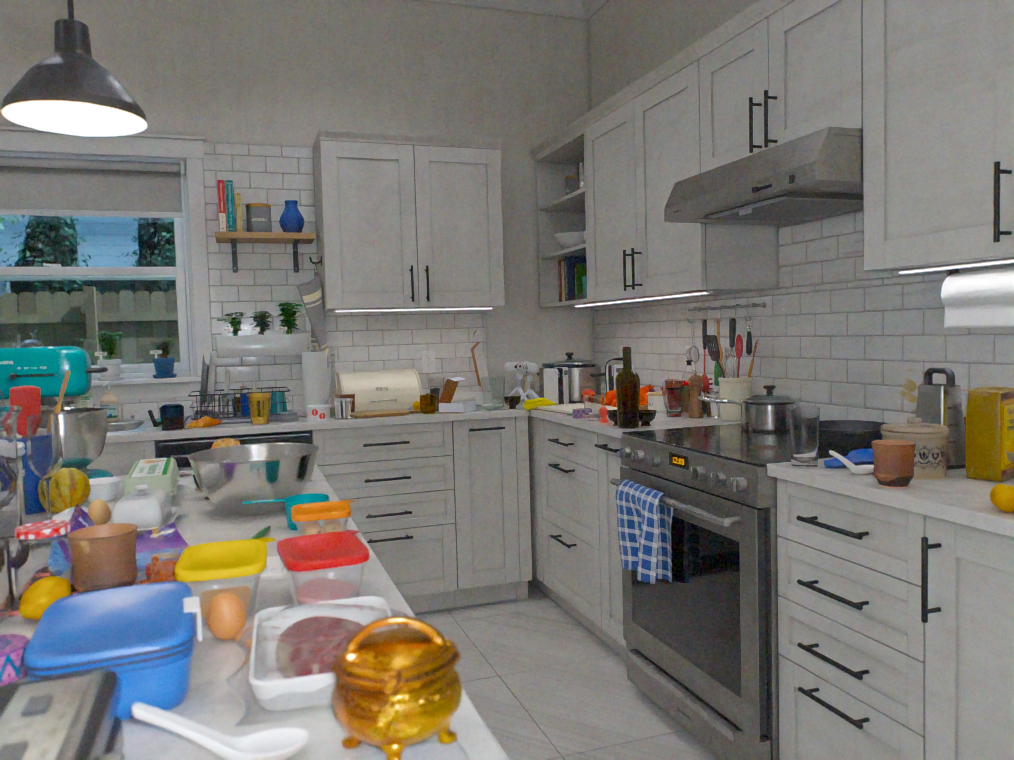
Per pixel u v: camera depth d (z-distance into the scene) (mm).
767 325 2969
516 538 3656
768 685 2057
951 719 1541
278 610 929
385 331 4018
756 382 3047
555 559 3501
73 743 533
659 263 3080
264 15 3771
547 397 3721
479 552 3608
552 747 2408
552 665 3002
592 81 4301
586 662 3020
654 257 3114
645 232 3161
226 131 3738
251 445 1752
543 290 4277
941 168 1843
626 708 2644
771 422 2589
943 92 1828
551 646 3185
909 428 1767
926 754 1602
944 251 1836
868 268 2058
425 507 3516
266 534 1421
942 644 1553
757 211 2458
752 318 2966
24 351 1825
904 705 1658
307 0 3832
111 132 1725
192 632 766
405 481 3481
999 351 2070
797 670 1969
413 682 623
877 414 2478
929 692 1588
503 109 4180
